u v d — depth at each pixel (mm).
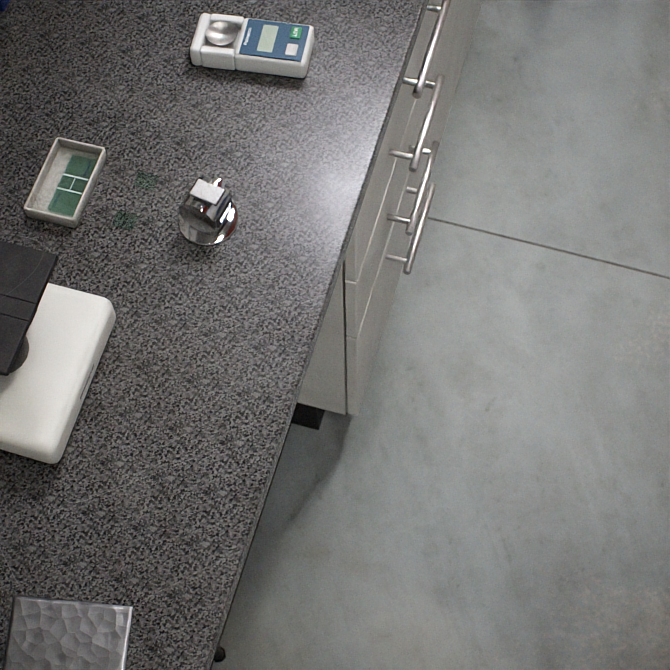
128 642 1248
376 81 1542
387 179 1880
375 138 1505
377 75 1546
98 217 1465
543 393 2347
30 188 1484
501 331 2404
